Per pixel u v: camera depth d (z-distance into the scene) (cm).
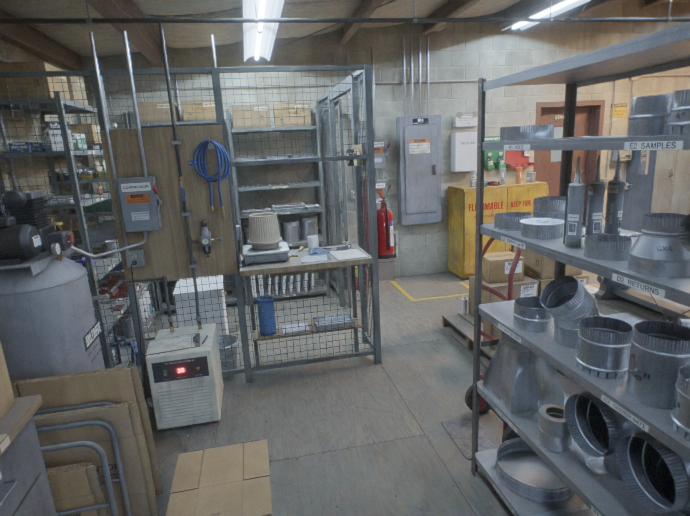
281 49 502.2
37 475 154.2
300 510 218.0
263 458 233.4
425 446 259.0
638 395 131.2
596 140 130.6
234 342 362.8
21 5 304.3
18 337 224.1
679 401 115.4
